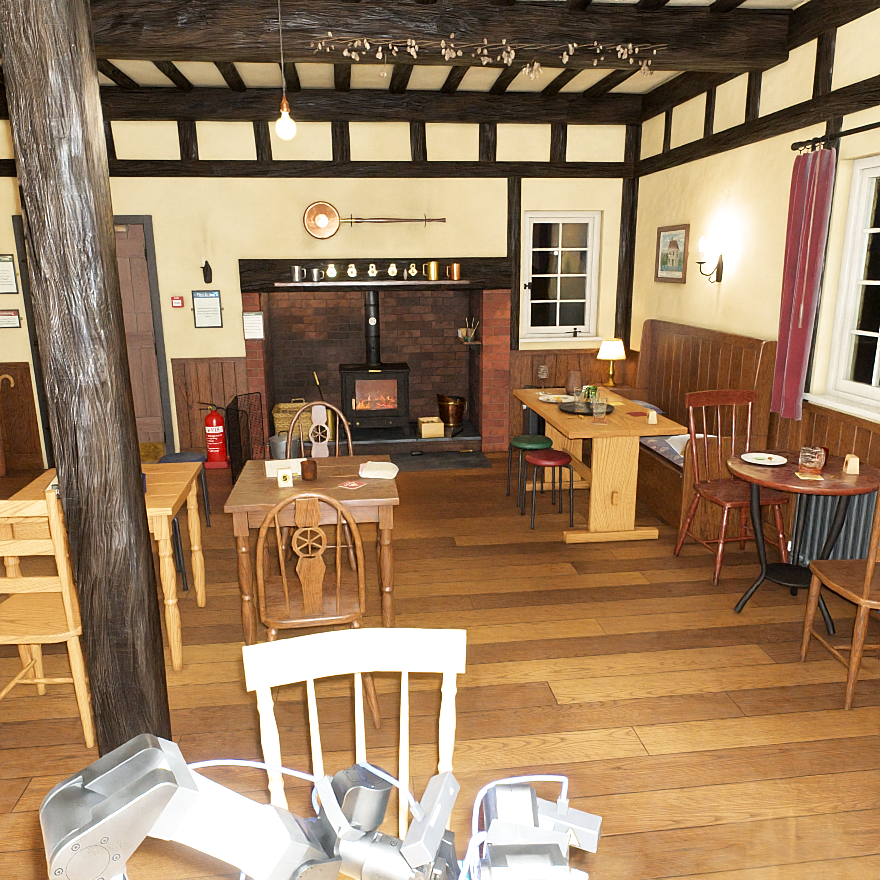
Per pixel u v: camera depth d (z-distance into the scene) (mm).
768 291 4231
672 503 4486
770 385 4189
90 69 1893
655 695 2849
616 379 6542
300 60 3879
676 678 2964
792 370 3794
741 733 2615
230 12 3603
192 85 5431
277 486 3111
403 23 3700
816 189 3580
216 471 6015
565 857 662
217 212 5809
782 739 2580
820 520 3653
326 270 5976
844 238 3670
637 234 6105
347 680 2973
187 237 5827
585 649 3193
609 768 2441
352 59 3862
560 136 5966
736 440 4248
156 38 3594
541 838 688
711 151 4791
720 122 4696
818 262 3613
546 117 5798
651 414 4223
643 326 5776
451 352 7061
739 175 4494
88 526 2076
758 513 3360
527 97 5745
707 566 4047
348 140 5783
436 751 2535
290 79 5166
